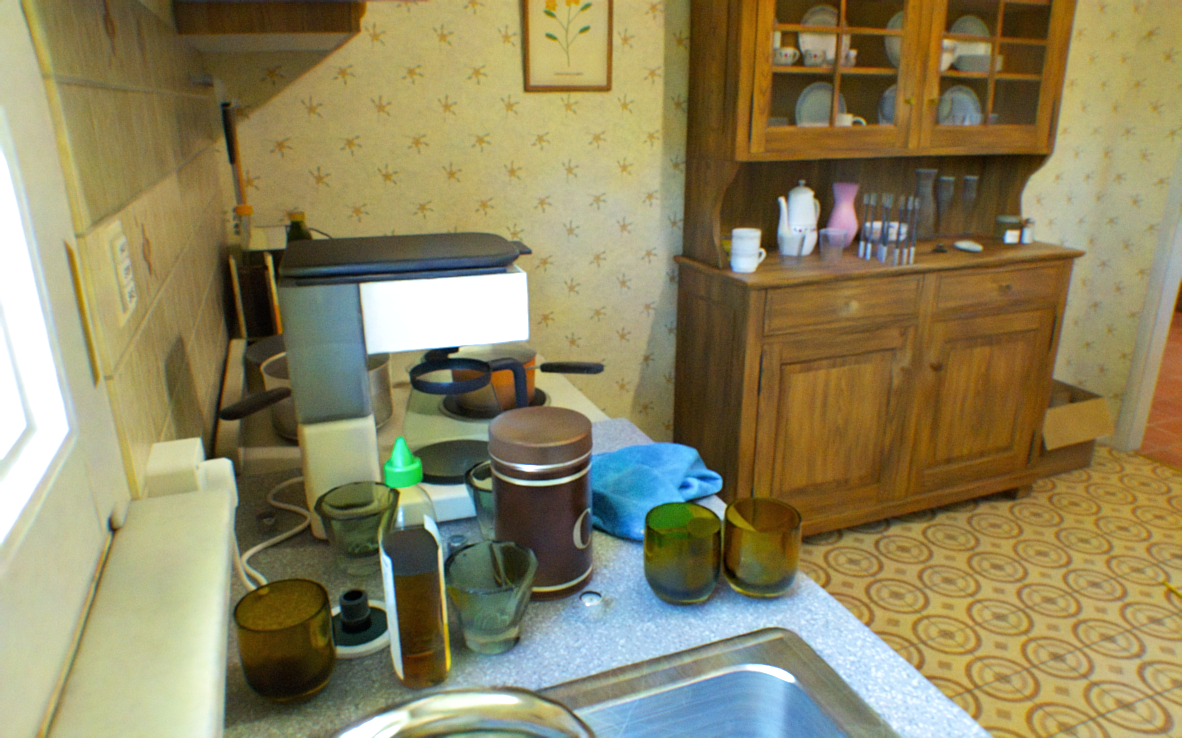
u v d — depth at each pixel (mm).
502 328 893
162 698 396
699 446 2578
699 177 2378
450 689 367
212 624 456
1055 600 2303
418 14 2068
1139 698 1909
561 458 760
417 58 2101
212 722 383
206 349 1244
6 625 307
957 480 2727
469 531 944
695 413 2573
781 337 2266
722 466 2450
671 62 2355
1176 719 1847
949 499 2728
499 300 881
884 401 2496
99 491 471
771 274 2235
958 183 2843
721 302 2325
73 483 421
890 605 2301
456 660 727
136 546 536
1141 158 3029
